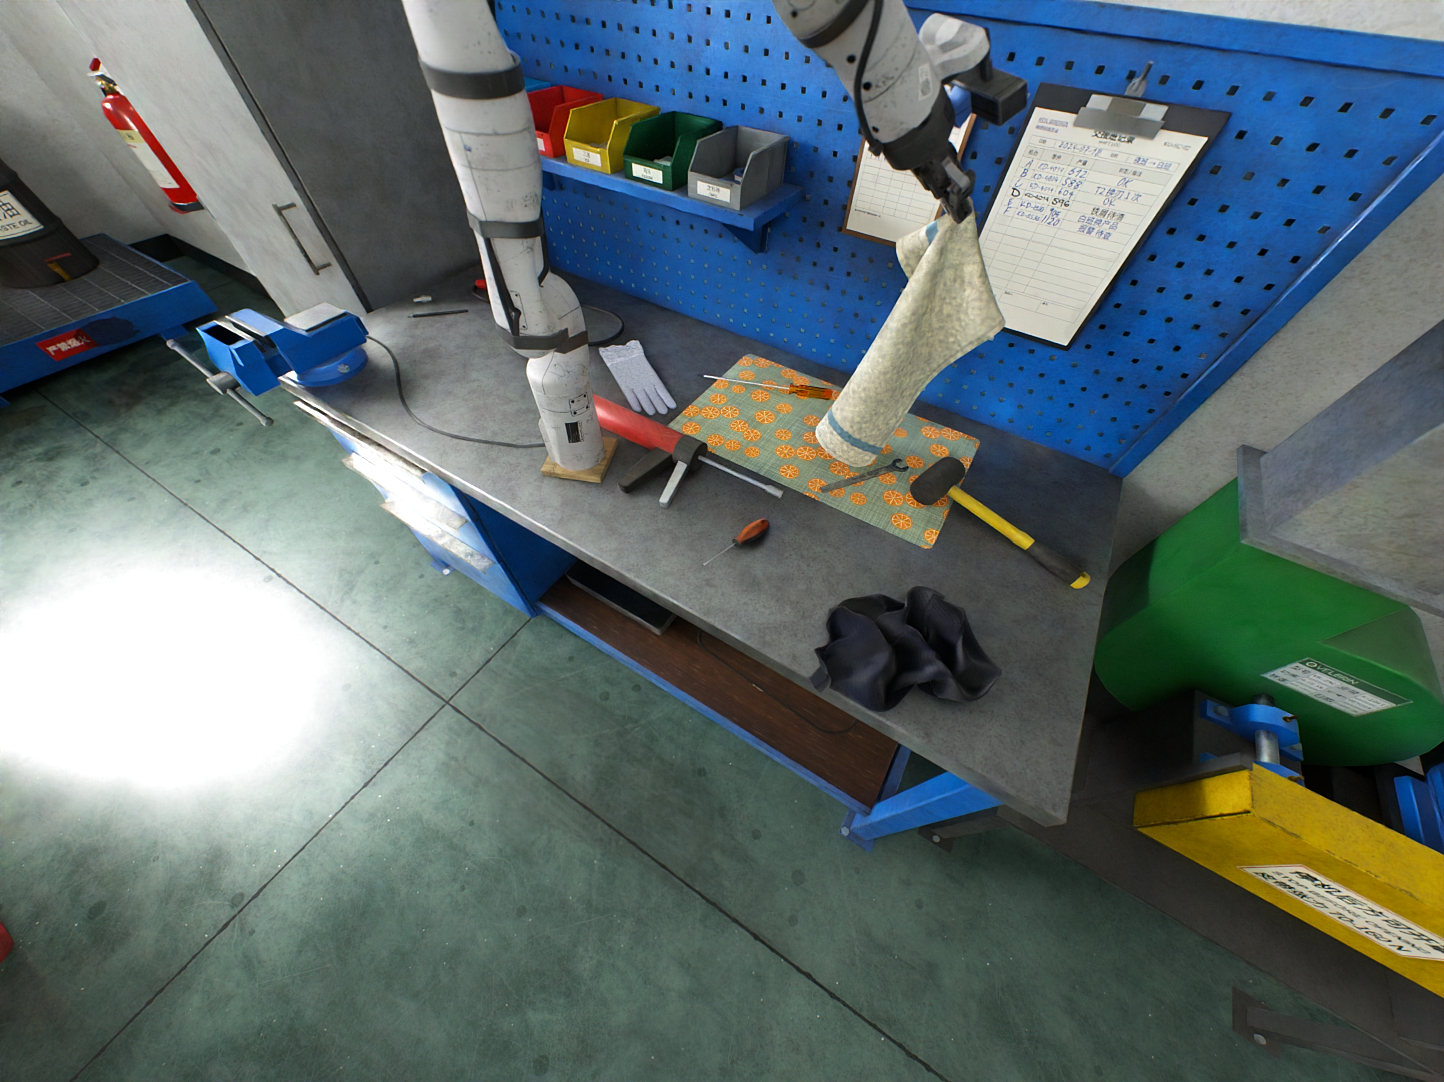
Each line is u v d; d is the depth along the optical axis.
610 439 0.960
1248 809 0.640
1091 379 0.895
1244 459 0.754
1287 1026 1.042
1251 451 0.766
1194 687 0.906
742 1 0.783
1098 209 0.715
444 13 0.421
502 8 0.984
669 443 0.908
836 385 1.123
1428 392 0.540
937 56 0.477
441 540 1.317
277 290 1.482
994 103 0.490
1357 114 0.566
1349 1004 0.846
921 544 0.852
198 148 1.141
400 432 0.967
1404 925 0.631
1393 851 0.619
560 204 1.245
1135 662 0.938
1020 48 0.665
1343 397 0.656
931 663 0.677
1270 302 0.708
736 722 1.301
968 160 0.773
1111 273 0.757
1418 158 0.561
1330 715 0.801
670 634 1.446
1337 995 0.852
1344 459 0.602
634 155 0.898
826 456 0.976
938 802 0.836
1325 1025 0.986
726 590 0.780
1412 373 0.572
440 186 1.284
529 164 0.529
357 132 1.092
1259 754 0.785
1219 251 0.699
